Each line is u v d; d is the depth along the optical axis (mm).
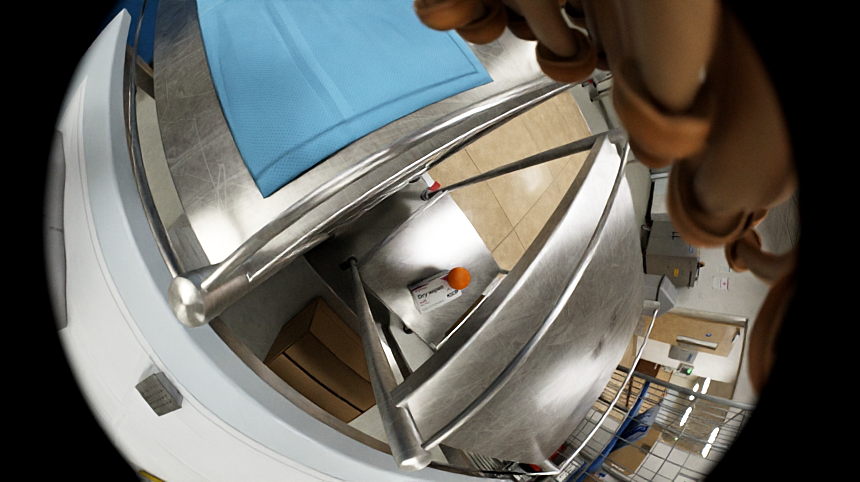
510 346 153
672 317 1534
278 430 86
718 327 764
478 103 94
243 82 82
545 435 193
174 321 68
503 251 1224
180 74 64
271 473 73
